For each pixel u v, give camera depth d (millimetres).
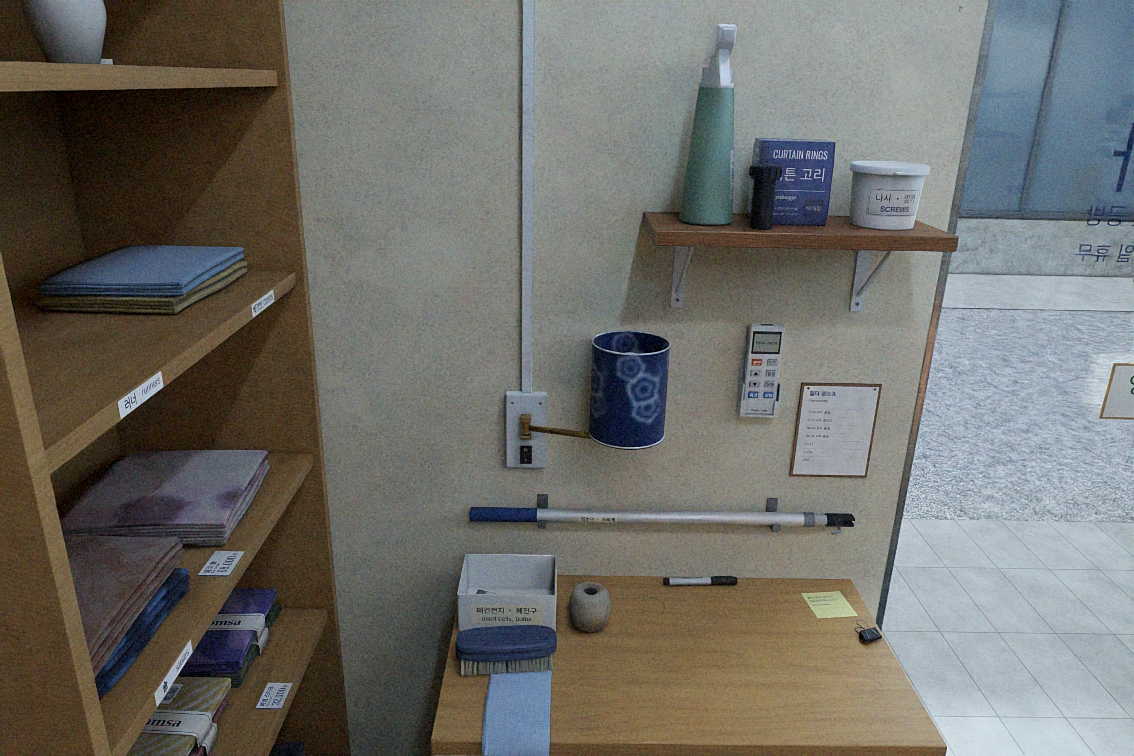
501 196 1306
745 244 1155
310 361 1364
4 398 616
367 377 1410
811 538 1528
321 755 1651
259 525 1190
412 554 1533
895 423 1449
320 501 1455
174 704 1222
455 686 1258
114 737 806
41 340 948
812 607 1469
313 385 1379
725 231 1151
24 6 920
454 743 1156
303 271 1312
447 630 1593
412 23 1217
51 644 693
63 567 683
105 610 860
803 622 1428
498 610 1367
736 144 1281
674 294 1360
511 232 1326
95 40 955
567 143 1278
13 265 1128
